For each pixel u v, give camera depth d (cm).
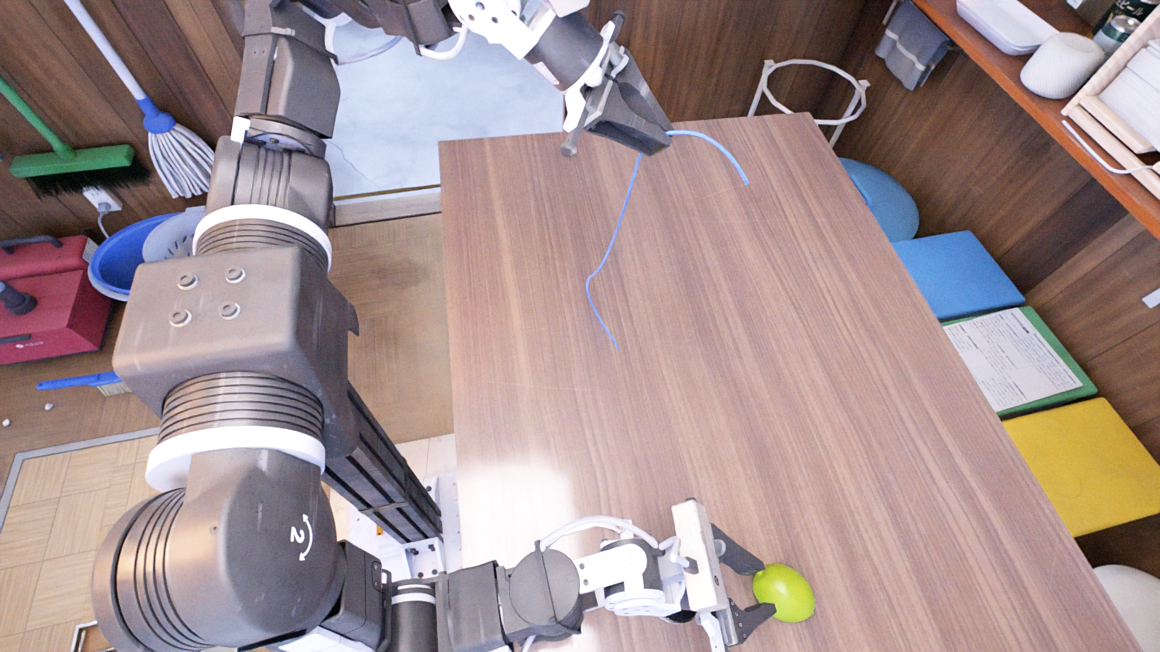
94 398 160.7
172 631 30.2
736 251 96.8
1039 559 71.1
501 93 247.3
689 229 99.1
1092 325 125.9
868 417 80.8
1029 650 65.4
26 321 152.3
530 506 71.4
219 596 29.1
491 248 94.4
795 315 90.0
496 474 73.5
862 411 81.2
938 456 78.0
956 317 132.6
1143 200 86.9
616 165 107.2
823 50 186.3
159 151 151.3
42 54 133.0
